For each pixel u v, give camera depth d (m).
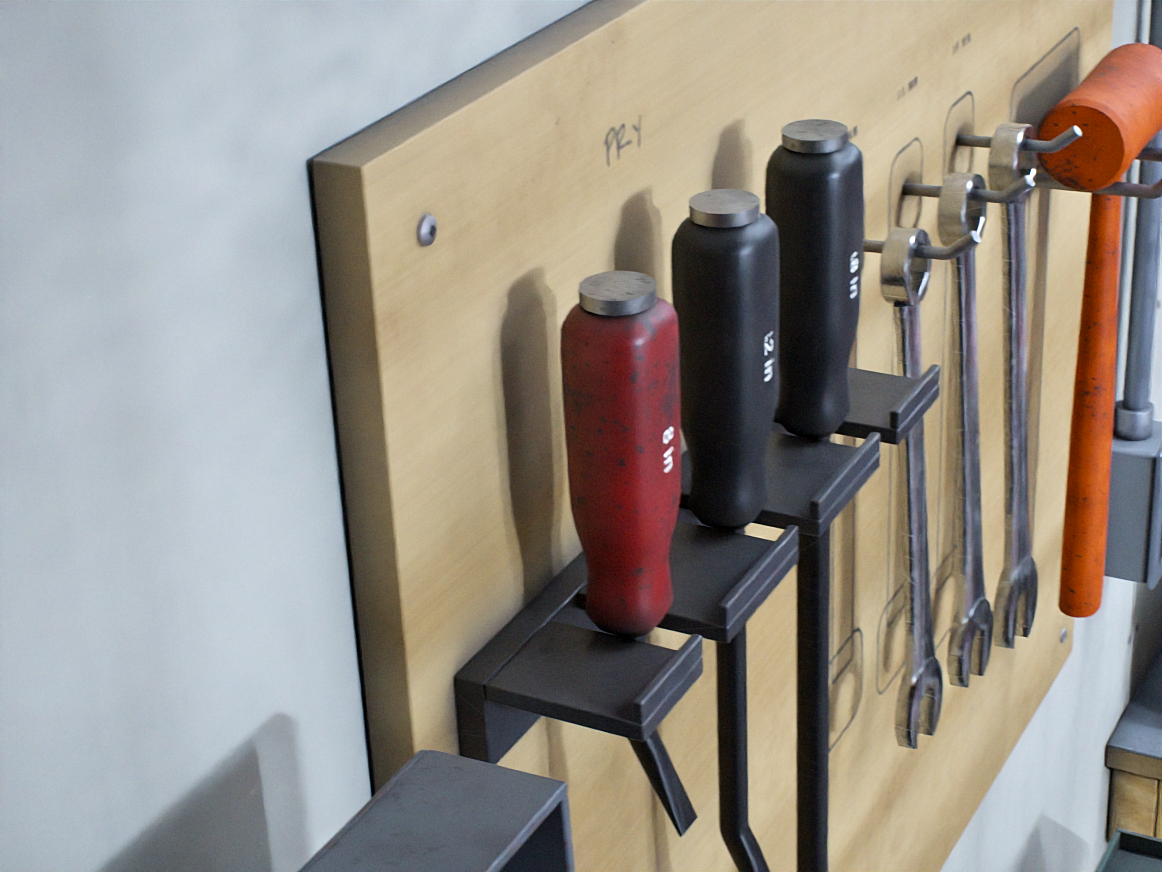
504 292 0.717
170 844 0.638
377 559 0.690
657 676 0.710
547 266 0.740
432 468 0.695
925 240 0.979
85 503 0.577
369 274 0.645
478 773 0.620
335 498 0.685
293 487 0.663
